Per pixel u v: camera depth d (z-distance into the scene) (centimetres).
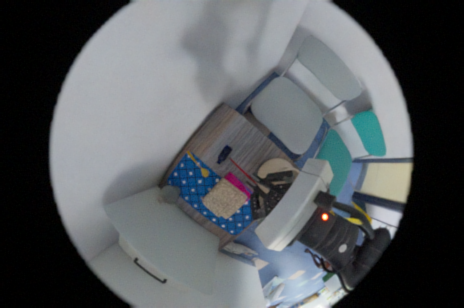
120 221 15.2
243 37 18.8
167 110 22.0
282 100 56.7
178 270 15.7
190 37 10.9
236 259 85.8
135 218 20.6
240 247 87.8
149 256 13.9
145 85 12.4
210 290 13.5
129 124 14.5
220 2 5.7
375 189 51.6
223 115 43.9
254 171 43.0
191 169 42.7
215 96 36.4
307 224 8.5
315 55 29.9
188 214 42.3
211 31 12.1
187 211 42.4
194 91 25.2
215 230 42.1
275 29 21.2
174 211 37.9
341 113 50.5
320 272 88.8
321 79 40.8
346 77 24.2
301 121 56.3
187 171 42.7
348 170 54.6
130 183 24.3
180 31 8.5
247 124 43.7
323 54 25.3
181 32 8.8
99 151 10.0
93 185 9.9
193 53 14.7
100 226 12.4
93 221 9.2
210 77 25.5
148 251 15.1
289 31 26.5
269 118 55.9
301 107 56.7
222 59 22.4
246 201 41.4
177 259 19.1
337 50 19.2
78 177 5.3
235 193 39.5
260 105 56.1
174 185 42.5
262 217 18.3
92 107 5.4
